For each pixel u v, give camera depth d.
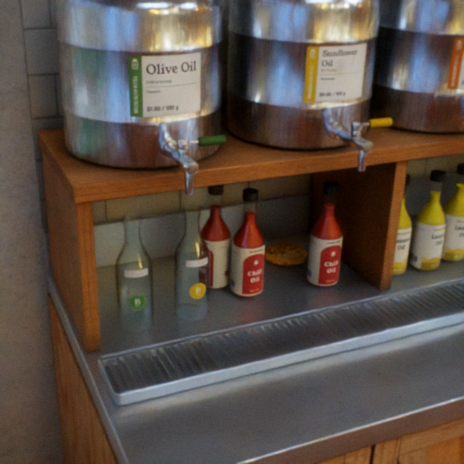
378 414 0.989
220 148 1.143
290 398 1.016
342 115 1.128
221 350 1.115
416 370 1.086
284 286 1.318
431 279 1.358
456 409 1.033
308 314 1.190
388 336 1.152
